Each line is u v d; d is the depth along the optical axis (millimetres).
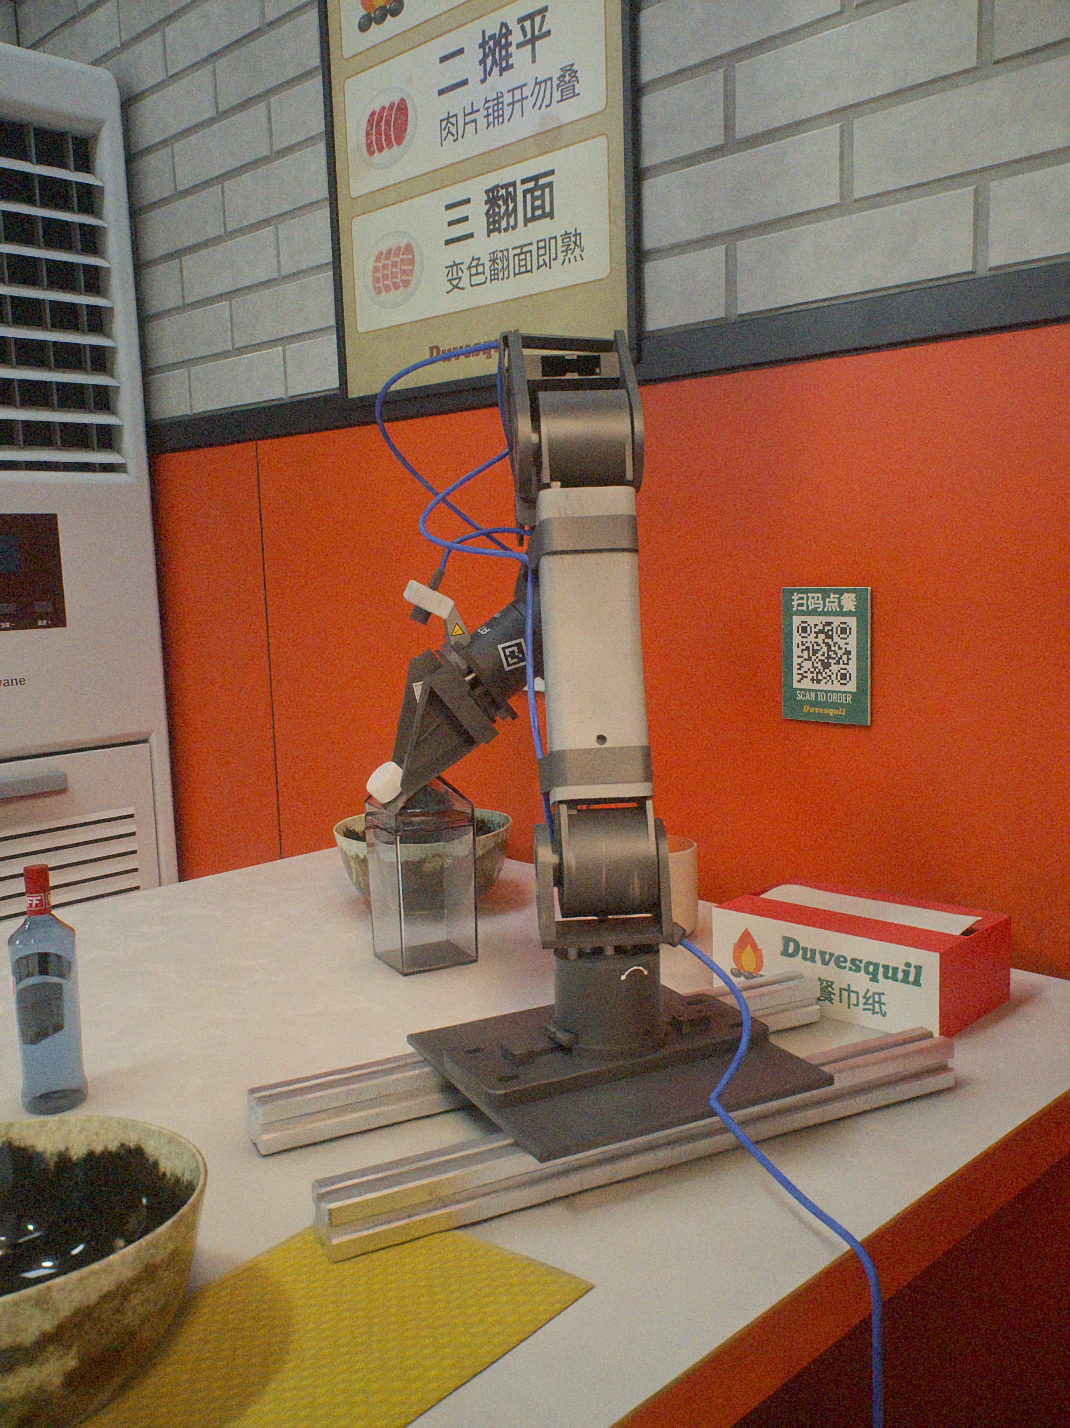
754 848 1241
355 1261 635
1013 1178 758
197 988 1047
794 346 1141
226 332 1775
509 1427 516
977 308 1020
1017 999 965
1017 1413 1116
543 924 756
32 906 812
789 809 1207
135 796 1949
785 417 1161
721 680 1245
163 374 1906
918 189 1051
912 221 1055
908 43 1041
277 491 1735
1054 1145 795
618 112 1247
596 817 771
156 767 1972
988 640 1050
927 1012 886
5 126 1796
